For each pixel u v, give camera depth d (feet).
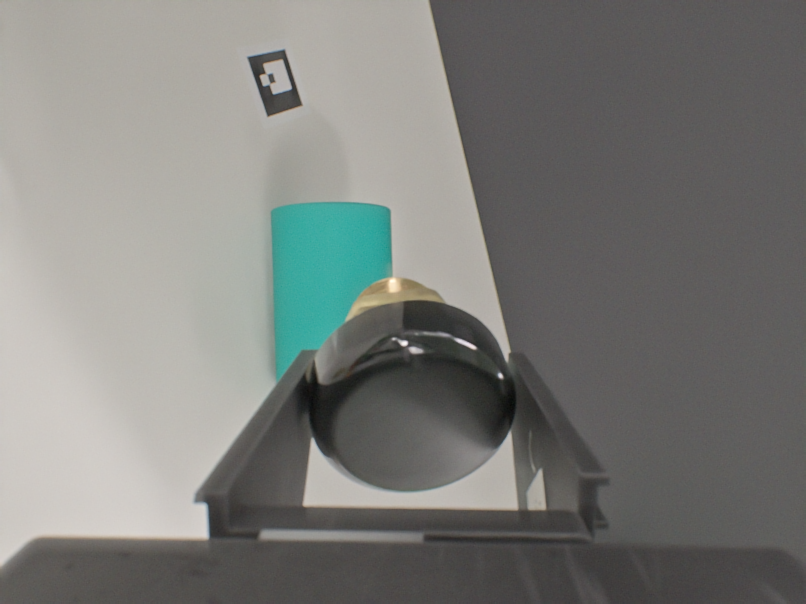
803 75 1.381
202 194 1.060
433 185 1.721
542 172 1.785
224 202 1.100
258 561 0.236
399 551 0.244
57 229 0.853
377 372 0.423
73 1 0.878
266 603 0.212
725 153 1.530
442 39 1.747
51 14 0.852
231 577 0.226
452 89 1.802
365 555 0.241
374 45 1.495
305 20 1.289
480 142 1.836
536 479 0.400
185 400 1.023
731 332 1.731
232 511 0.286
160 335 0.986
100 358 0.901
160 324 0.986
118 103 0.933
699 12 1.421
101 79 0.911
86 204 0.888
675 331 1.811
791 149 1.457
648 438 2.031
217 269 1.084
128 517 0.934
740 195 1.557
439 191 1.748
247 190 1.146
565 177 1.758
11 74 0.807
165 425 0.990
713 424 1.891
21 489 0.808
